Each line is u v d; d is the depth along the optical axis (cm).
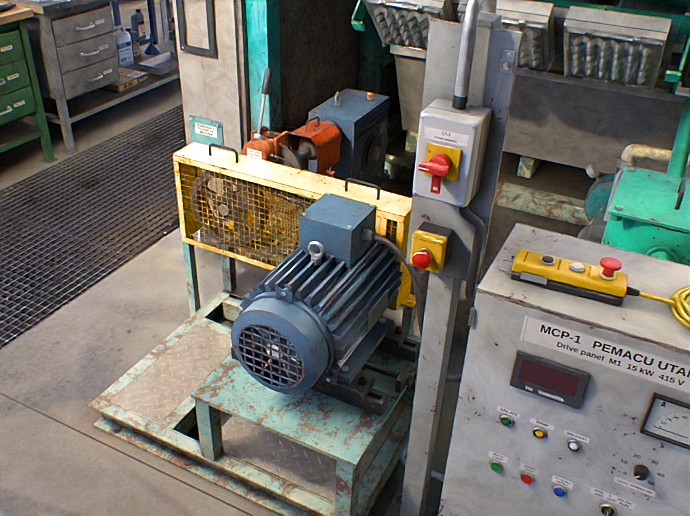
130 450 222.9
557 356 130.1
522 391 138.1
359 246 187.7
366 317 185.2
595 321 123.9
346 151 299.3
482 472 154.4
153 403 227.1
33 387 245.7
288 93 326.0
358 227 183.0
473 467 155.0
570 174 409.5
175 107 482.8
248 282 286.8
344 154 300.5
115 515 202.2
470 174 125.3
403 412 227.2
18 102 371.9
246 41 283.3
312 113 298.0
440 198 130.2
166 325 277.6
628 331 121.7
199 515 203.1
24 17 355.7
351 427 186.4
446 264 147.8
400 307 292.7
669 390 122.6
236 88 291.4
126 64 489.8
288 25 309.2
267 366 185.0
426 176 129.3
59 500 206.0
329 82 361.3
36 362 256.8
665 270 138.9
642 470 132.0
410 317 225.5
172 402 227.8
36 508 203.4
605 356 125.3
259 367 178.4
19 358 258.4
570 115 362.8
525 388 136.3
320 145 274.4
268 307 170.4
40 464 217.0
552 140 382.2
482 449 151.0
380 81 423.0
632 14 236.9
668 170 243.3
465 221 140.6
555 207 358.5
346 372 190.6
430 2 262.8
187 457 220.0
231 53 284.0
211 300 276.2
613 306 127.9
